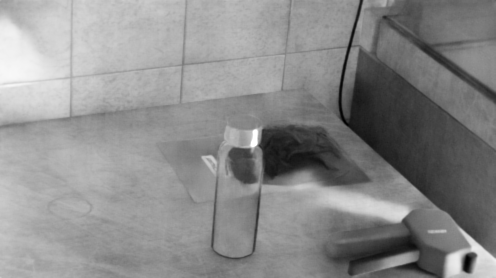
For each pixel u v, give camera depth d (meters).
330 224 1.832
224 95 2.204
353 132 2.114
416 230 1.754
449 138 1.953
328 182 1.947
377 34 2.134
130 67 2.094
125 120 2.082
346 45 2.271
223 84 2.192
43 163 1.925
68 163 1.932
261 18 2.163
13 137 1.994
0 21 1.953
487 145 1.865
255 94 2.218
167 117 2.105
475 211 1.914
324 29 2.233
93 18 2.022
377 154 2.047
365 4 2.247
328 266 1.729
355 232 1.747
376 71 2.132
